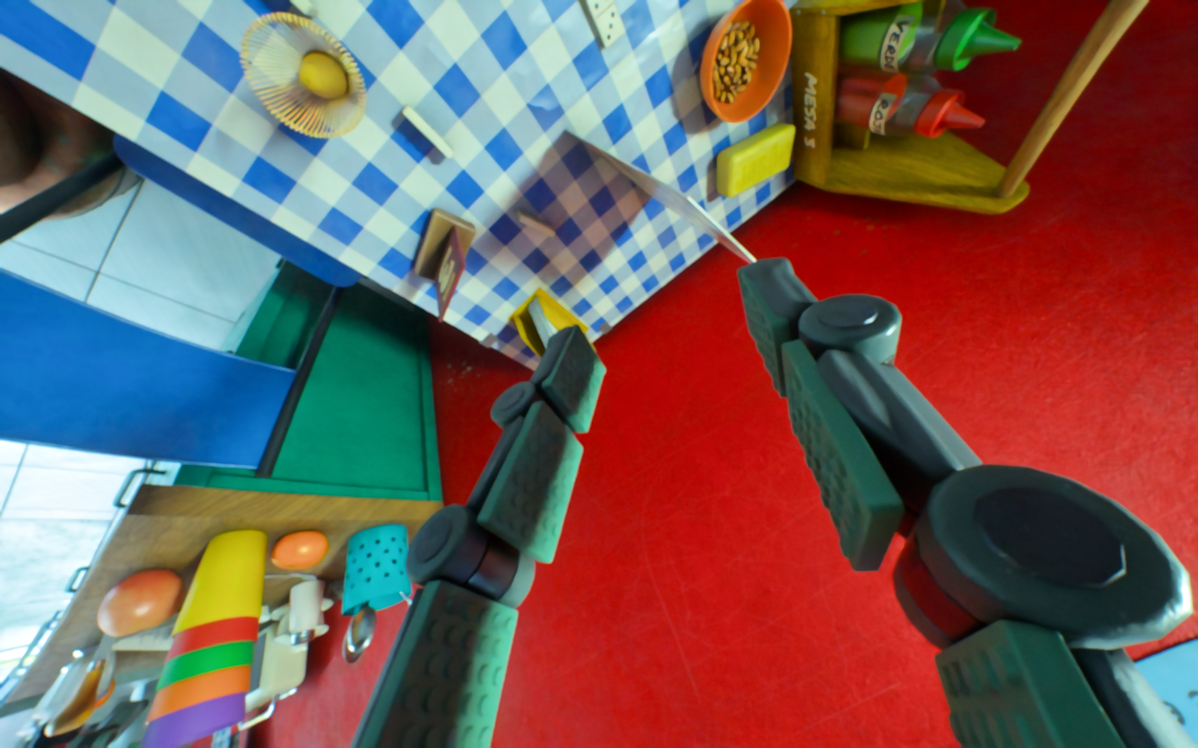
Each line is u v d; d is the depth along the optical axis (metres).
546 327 0.401
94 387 0.274
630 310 0.552
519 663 0.421
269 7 0.172
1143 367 0.235
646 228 0.436
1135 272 0.257
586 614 0.404
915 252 0.371
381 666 0.547
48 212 0.267
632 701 0.339
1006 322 0.300
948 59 0.232
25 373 0.236
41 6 0.135
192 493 0.331
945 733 0.219
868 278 0.390
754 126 0.382
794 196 0.496
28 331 0.243
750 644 0.309
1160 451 0.214
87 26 0.145
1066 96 0.215
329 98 0.190
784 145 0.382
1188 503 0.198
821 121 0.360
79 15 0.141
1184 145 0.267
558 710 0.372
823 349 0.053
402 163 0.269
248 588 0.341
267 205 0.247
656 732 0.316
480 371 0.750
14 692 0.418
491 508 0.058
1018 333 0.291
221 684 0.275
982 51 0.218
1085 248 0.284
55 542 1.099
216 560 0.338
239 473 0.392
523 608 0.452
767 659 0.297
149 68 0.165
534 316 0.427
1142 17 0.325
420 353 0.886
